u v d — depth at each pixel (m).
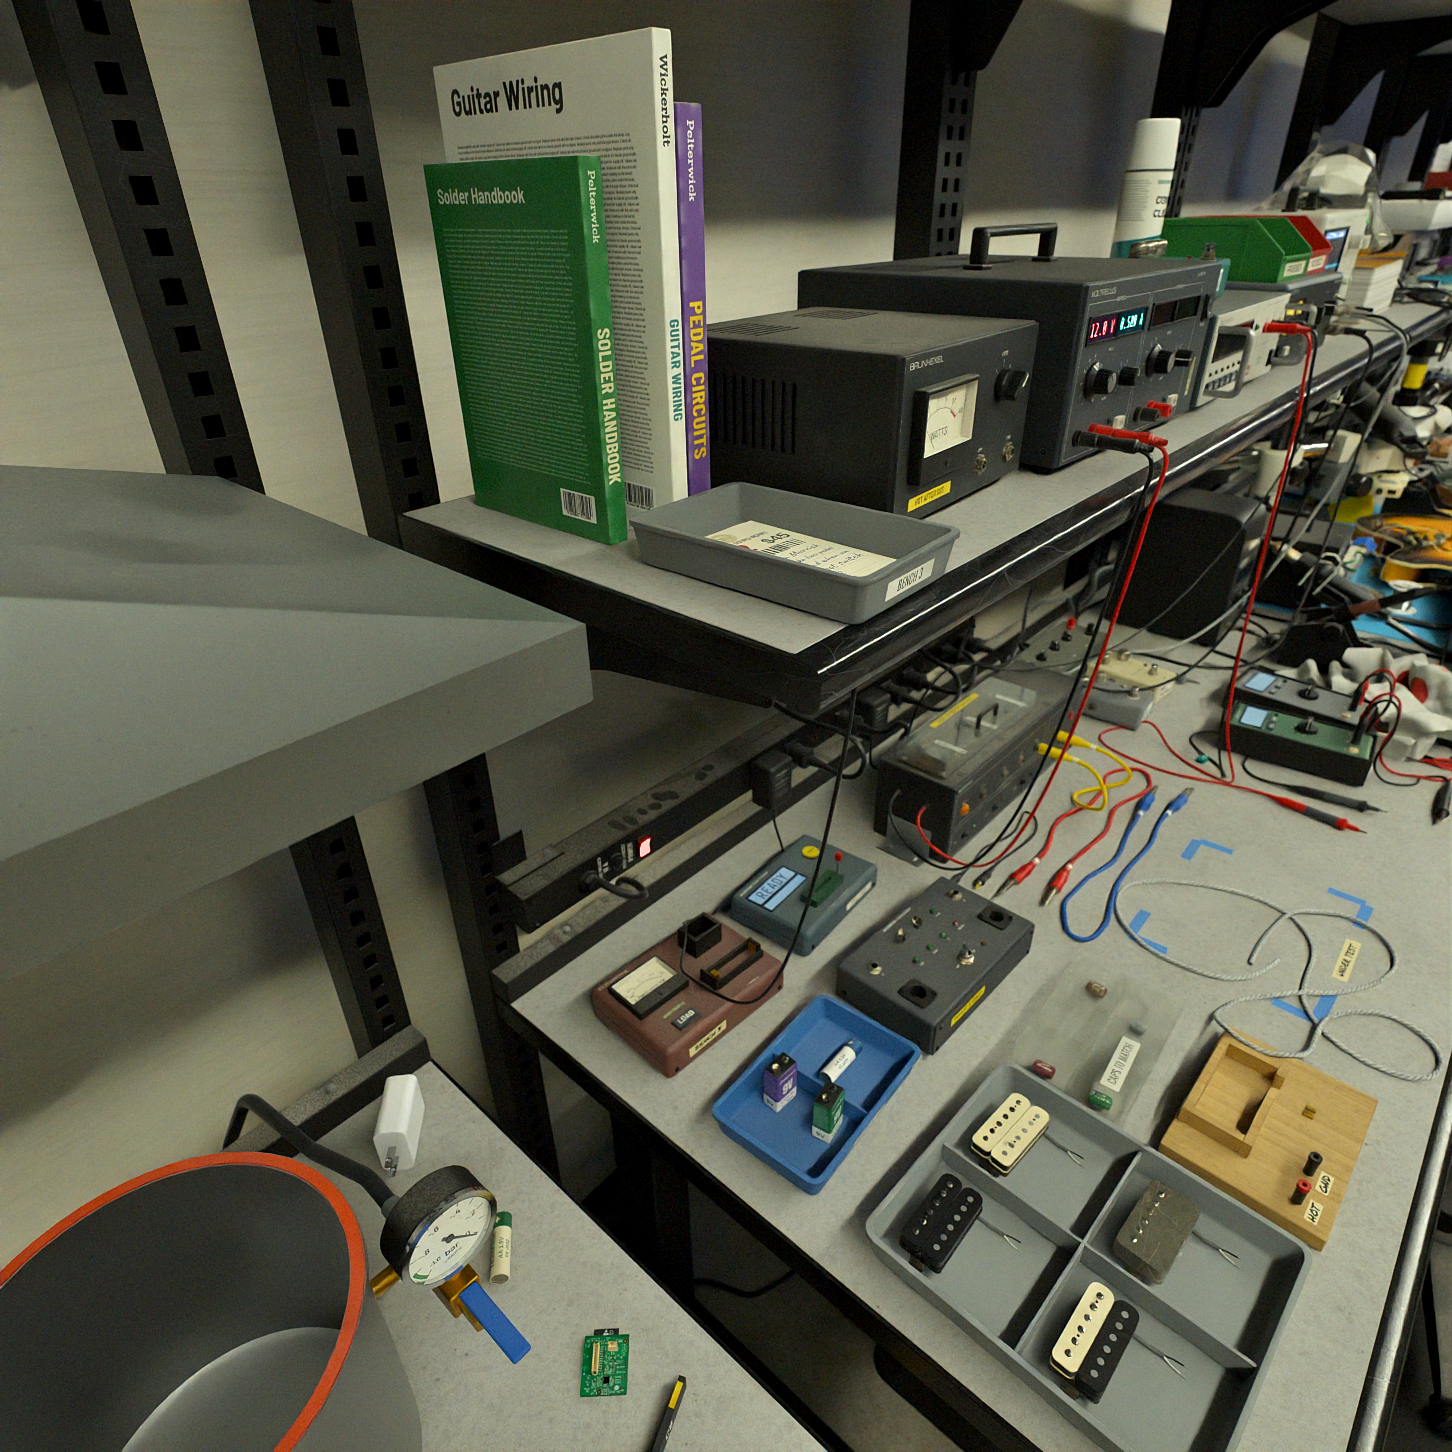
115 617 0.249
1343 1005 0.901
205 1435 0.593
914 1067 0.845
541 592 0.583
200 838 0.275
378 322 0.656
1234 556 1.514
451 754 0.336
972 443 0.636
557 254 0.529
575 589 0.557
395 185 0.729
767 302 1.089
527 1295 0.674
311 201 0.586
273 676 0.281
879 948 0.915
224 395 0.564
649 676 0.571
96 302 0.611
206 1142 0.895
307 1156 0.705
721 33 0.913
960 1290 0.669
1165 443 0.701
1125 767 1.200
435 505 0.689
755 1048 0.866
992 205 1.381
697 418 0.595
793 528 0.601
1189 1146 0.754
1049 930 0.999
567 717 1.071
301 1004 0.925
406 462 0.707
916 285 0.738
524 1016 0.905
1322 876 1.070
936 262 0.865
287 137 0.576
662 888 1.046
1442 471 2.346
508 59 0.541
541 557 0.585
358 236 0.631
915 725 1.388
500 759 1.015
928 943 0.920
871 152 1.138
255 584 0.306
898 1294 0.671
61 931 0.255
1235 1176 0.731
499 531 0.633
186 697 0.264
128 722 0.254
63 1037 0.758
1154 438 0.706
